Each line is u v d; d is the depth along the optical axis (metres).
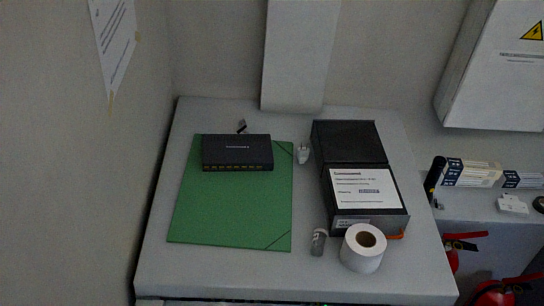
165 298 1.055
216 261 0.868
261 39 1.154
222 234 0.906
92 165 0.638
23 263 0.450
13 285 0.433
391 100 1.285
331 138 1.056
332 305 1.073
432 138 1.381
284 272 0.862
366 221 0.903
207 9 1.099
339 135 1.066
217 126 1.155
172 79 1.232
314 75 1.145
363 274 0.873
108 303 0.754
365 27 1.134
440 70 1.220
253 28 1.133
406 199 1.025
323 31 1.064
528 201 1.406
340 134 1.069
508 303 1.694
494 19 1.002
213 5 1.092
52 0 0.483
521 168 1.470
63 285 0.556
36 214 0.473
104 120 0.680
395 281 0.868
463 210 1.357
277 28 1.058
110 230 0.743
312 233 0.934
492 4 0.988
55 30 0.494
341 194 0.930
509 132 1.368
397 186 0.960
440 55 1.189
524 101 1.153
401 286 0.861
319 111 1.221
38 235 0.480
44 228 0.494
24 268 0.453
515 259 1.812
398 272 0.883
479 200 1.392
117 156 0.760
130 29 0.786
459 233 1.550
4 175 0.406
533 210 1.380
